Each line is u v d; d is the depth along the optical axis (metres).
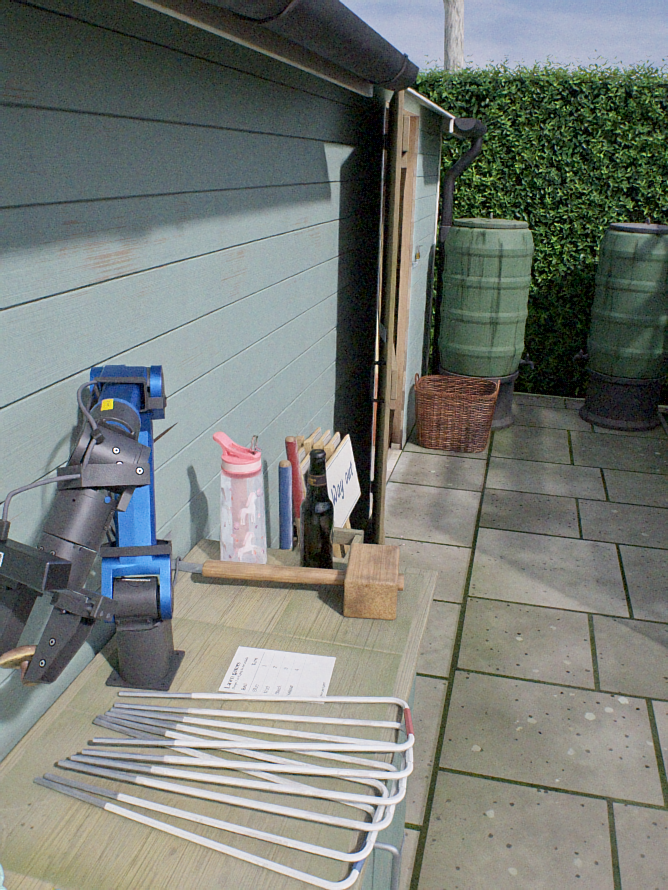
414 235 3.891
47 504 0.983
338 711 1.012
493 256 4.223
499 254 4.216
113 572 1.013
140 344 1.195
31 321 0.909
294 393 2.052
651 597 2.841
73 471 0.733
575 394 5.298
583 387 5.274
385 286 2.591
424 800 1.903
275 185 1.727
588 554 3.153
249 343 1.667
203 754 0.920
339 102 2.195
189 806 0.852
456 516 3.472
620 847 1.769
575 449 4.331
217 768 0.909
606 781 1.969
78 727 0.967
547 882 1.678
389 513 3.486
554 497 3.694
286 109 1.738
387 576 1.212
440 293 4.843
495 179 4.926
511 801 1.903
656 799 1.910
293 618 1.218
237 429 1.651
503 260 4.235
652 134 4.650
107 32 0.993
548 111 4.760
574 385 5.283
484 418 4.152
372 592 1.202
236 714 0.992
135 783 0.882
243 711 1.007
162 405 0.984
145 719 0.975
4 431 0.881
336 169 2.235
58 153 0.923
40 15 0.854
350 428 2.823
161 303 1.238
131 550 1.015
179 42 1.194
